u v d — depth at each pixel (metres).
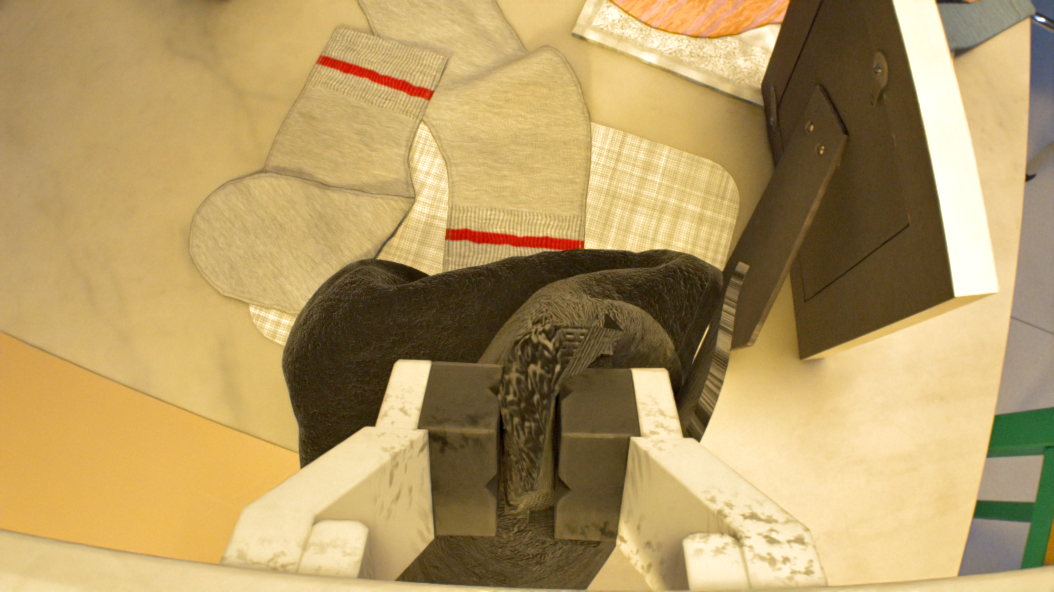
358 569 0.070
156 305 0.400
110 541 0.373
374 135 0.415
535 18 0.438
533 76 0.410
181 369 0.393
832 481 0.390
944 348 0.405
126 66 0.428
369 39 0.429
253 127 0.421
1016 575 0.059
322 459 0.085
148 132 0.420
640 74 0.433
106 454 0.382
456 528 0.099
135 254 0.405
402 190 0.410
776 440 0.394
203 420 0.388
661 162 0.420
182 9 0.436
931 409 0.398
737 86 0.429
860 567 0.381
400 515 0.091
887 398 0.399
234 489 0.381
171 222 0.409
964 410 0.399
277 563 0.070
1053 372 1.178
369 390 0.373
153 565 0.060
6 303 0.397
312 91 0.423
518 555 0.138
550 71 0.411
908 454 0.393
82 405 0.387
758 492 0.081
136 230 0.408
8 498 0.375
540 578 0.152
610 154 0.420
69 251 0.404
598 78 0.431
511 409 0.098
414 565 0.186
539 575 0.149
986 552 1.115
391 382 0.099
